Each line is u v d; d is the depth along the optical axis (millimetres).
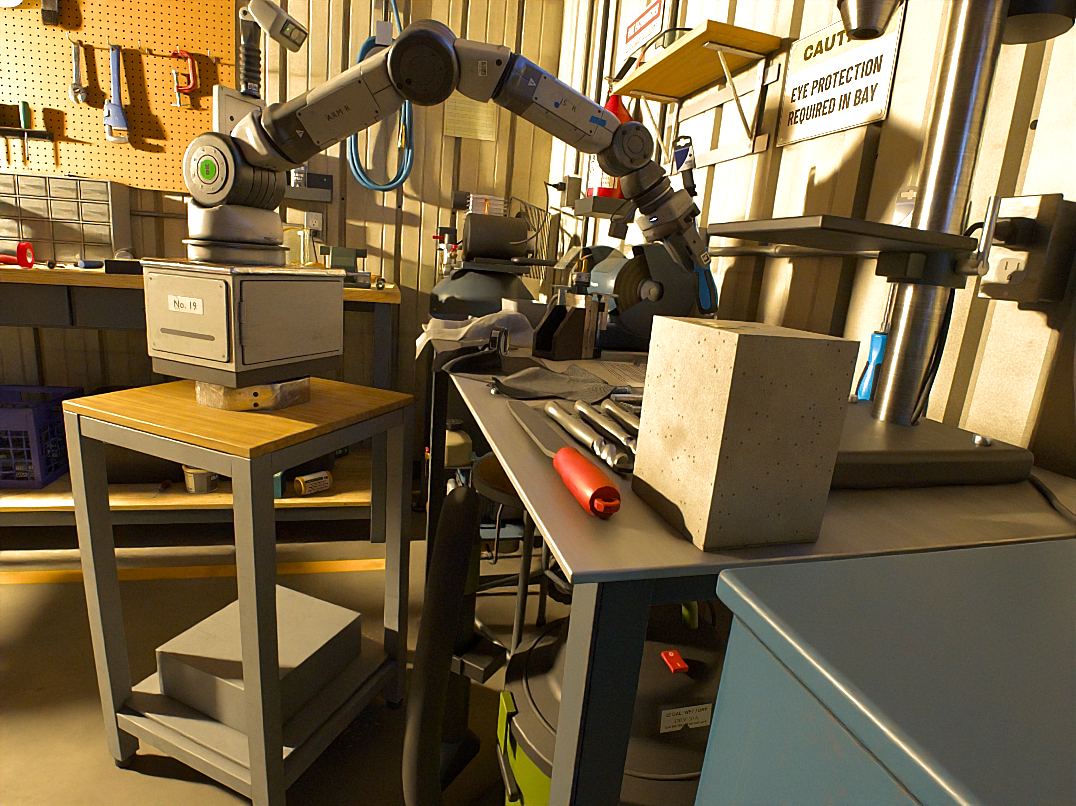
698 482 355
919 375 578
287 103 848
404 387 2565
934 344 573
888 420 597
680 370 377
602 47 1803
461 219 2451
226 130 992
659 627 810
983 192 676
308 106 815
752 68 1121
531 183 2488
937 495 488
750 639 222
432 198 2400
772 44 1026
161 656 1053
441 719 861
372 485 1999
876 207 832
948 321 574
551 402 639
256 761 903
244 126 846
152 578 1705
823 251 908
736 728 228
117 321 1678
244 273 846
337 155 2268
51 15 1878
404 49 763
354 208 2332
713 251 1216
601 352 1199
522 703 777
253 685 867
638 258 1135
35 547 1801
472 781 1130
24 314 1610
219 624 1147
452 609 829
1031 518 450
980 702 166
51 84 1948
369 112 824
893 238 457
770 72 1060
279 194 945
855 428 558
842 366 346
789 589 224
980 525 427
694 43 1053
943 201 542
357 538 2075
